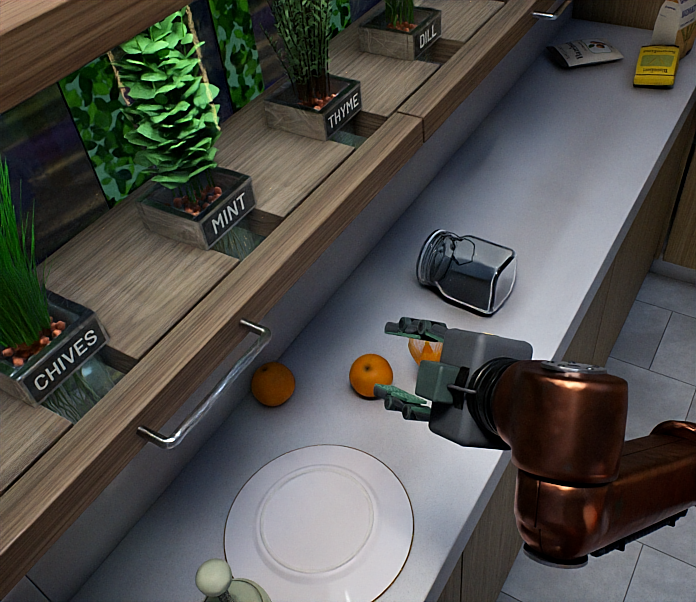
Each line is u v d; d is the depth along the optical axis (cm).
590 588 181.8
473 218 146.2
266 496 101.5
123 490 97.3
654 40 183.0
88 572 96.4
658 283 257.5
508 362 56.5
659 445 64.0
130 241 74.8
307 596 91.8
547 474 48.4
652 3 195.4
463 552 112.4
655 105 171.6
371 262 138.9
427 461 106.1
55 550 89.3
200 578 72.3
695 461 62.1
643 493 54.7
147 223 75.2
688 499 61.7
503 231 142.5
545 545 49.9
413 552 96.2
